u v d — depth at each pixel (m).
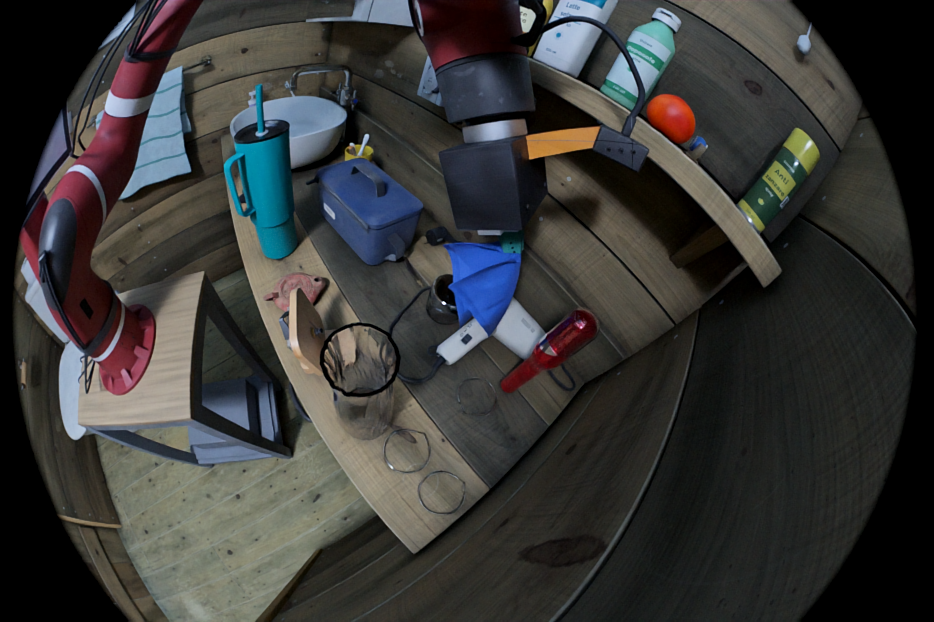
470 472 0.374
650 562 0.080
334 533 0.769
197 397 0.332
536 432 0.440
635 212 0.337
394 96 0.569
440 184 0.578
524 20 0.217
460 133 0.496
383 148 0.667
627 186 0.328
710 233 0.205
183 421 0.287
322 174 0.462
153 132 0.342
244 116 0.535
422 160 0.582
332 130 0.553
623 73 0.186
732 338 0.179
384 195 0.473
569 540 0.149
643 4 0.143
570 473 0.252
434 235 0.576
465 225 0.235
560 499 0.217
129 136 0.120
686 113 0.161
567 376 0.523
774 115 0.112
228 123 0.621
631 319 0.416
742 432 0.097
